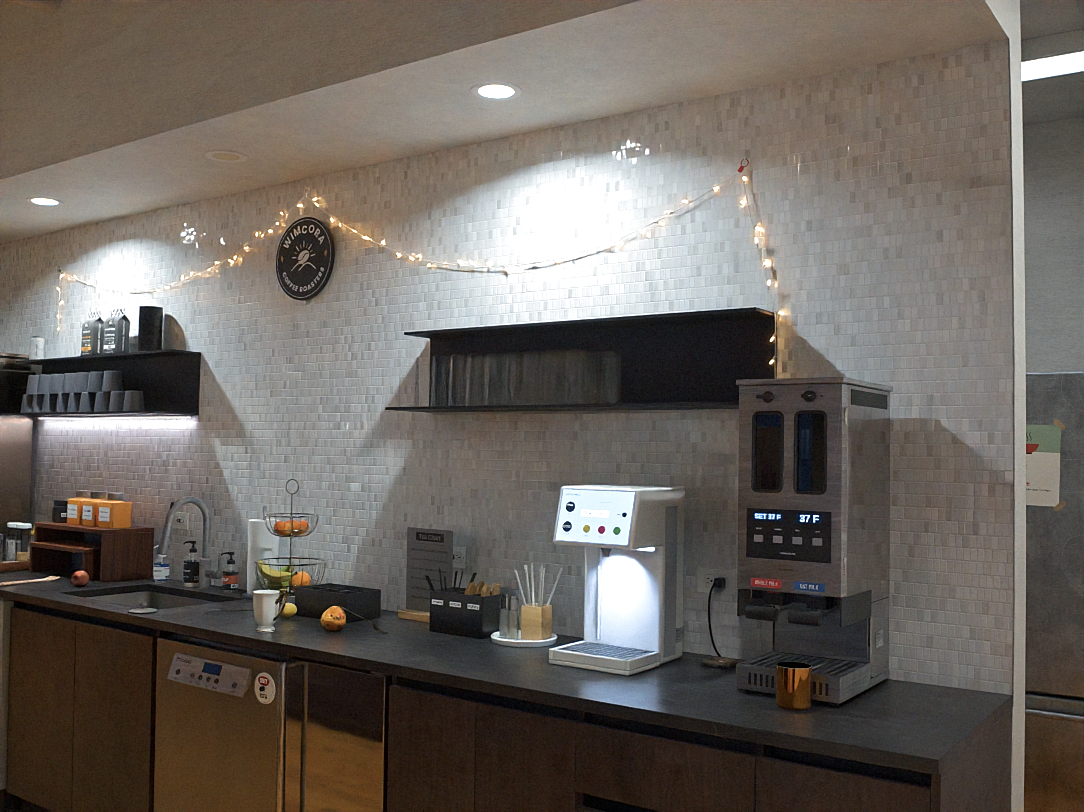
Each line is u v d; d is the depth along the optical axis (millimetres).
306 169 3919
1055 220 4284
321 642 3045
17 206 4577
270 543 3923
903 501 2663
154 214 4628
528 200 3412
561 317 3313
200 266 4412
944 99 2649
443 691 2750
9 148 4082
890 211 2718
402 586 3652
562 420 3292
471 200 3554
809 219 2848
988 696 2469
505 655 2905
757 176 2944
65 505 4601
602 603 2904
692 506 3013
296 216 4071
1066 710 3493
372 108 3204
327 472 3899
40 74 3972
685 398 3037
